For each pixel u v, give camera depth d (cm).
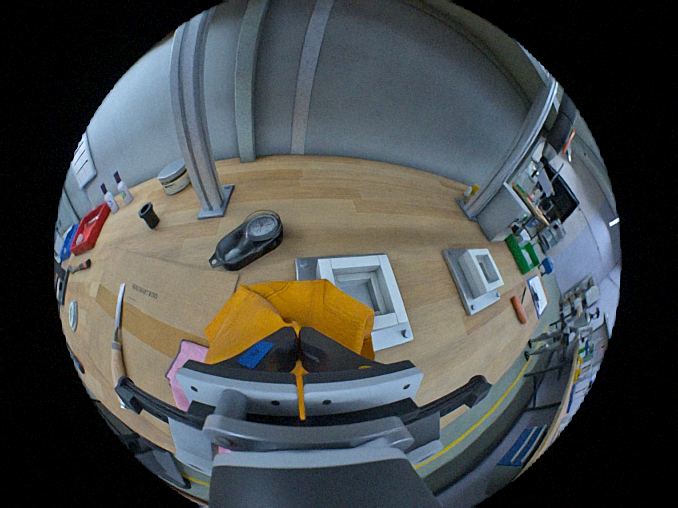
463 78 21.6
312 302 20.3
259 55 16.4
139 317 14.5
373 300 23.4
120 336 10.7
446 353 22.6
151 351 12.9
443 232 38.0
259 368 6.0
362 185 40.6
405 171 51.2
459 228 41.0
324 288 19.4
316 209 33.1
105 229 17.6
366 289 24.9
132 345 11.5
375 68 24.2
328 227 31.2
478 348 23.6
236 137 34.9
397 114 37.0
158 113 16.0
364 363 7.2
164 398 10.0
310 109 33.6
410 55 19.2
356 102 33.4
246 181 34.4
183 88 7.6
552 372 75.1
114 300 12.9
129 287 15.7
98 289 10.9
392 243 32.3
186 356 14.8
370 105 34.4
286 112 33.0
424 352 22.3
